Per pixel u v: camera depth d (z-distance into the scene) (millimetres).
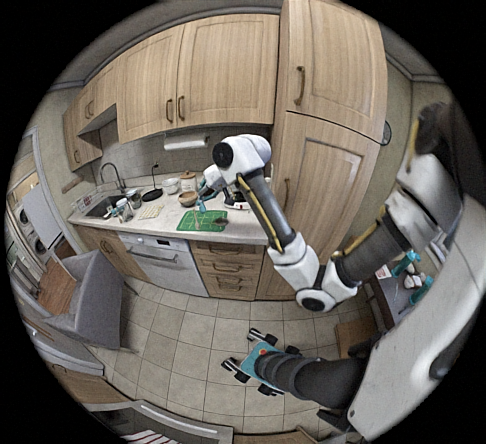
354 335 829
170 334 863
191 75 357
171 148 684
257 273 824
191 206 768
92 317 351
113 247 814
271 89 419
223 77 380
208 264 807
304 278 251
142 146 834
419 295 326
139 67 225
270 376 278
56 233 558
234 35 194
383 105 197
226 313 1107
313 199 494
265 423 286
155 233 601
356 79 172
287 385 168
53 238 499
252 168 210
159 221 643
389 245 129
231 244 681
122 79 236
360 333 826
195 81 383
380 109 214
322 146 369
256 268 790
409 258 451
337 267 216
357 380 64
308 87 243
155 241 676
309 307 266
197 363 708
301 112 303
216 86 412
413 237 93
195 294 1106
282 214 252
